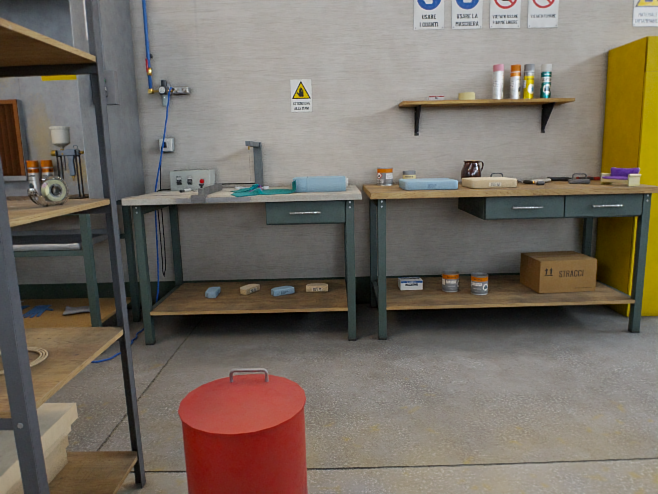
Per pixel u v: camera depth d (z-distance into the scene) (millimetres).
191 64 3358
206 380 2460
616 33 3326
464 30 3323
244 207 3532
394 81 3381
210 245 3581
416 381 2396
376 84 3384
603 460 1748
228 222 3551
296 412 1271
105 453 1651
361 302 3659
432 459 1782
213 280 3627
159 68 3362
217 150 3461
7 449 1324
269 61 3356
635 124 3063
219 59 3353
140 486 1668
